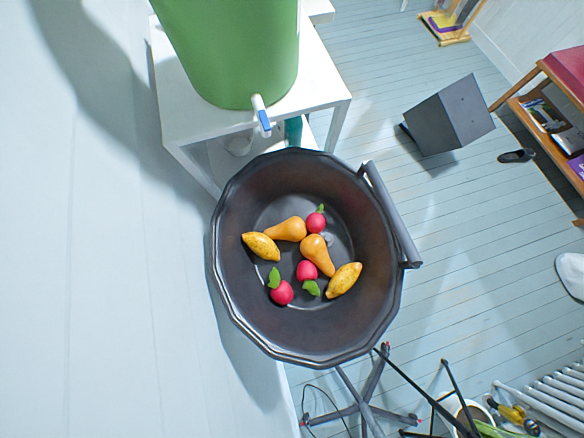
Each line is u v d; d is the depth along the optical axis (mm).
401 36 1919
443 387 1054
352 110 1634
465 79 1121
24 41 190
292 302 513
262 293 496
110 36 346
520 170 1462
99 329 186
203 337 366
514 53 1654
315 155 509
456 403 916
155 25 455
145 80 439
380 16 2015
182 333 303
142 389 206
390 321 386
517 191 1409
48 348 140
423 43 1889
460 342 1119
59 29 234
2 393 114
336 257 548
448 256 1269
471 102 1134
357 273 481
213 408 329
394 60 1815
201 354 345
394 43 1887
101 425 162
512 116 1619
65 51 233
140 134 361
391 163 1479
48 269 155
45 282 150
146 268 264
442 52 1851
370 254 494
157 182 365
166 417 232
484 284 1216
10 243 138
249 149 649
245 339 585
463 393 1045
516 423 888
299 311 501
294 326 444
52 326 146
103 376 176
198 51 275
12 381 119
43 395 130
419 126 1349
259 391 585
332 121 456
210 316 411
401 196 1397
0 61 165
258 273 534
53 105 200
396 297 401
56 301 153
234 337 503
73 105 222
